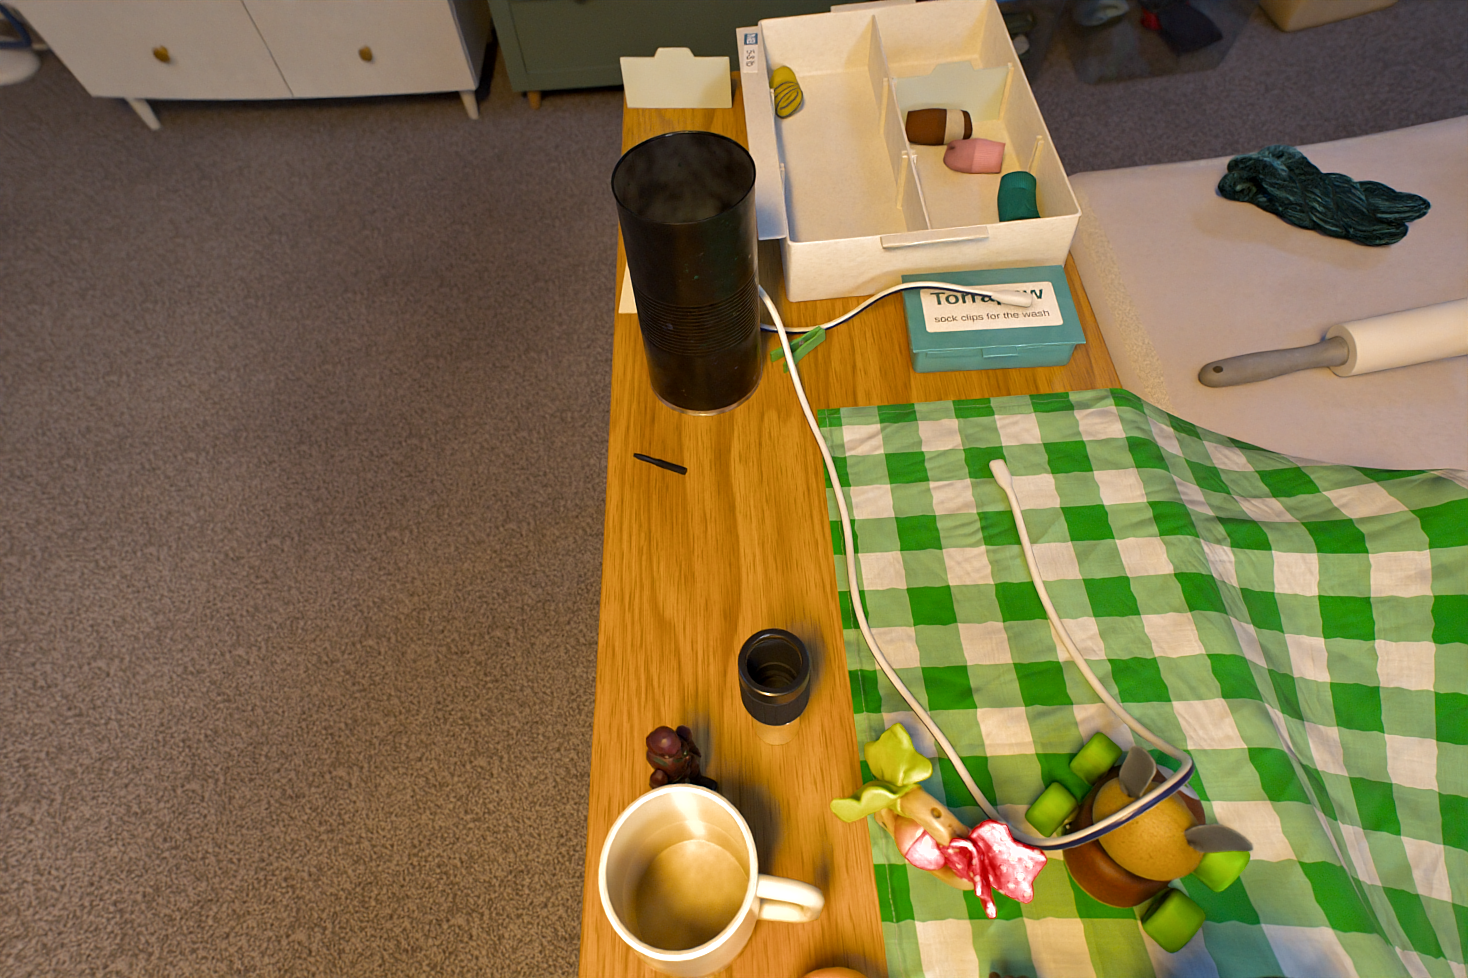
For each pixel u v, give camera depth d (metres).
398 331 1.906
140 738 1.421
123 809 1.362
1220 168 1.134
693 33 2.157
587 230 2.059
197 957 1.243
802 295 0.821
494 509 1.624
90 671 1.493
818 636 0.633
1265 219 1.077
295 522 1.636
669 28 2.145
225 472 1.713
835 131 0.967
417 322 1.918
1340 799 0.621
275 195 2.196
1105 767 0.542
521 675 1.434
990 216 0.872
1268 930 0.520
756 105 0.893
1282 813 0.549
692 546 0.683
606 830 0.567
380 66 2.171
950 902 0.532
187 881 1.296
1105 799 0.490
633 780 0.584
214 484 1.698
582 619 1.483
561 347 1.851
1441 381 0.926
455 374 1.824
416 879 1.270
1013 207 0.829
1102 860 0.502
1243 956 0.513
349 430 1.755
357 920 1.247
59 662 1.507
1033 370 0.762
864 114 0.981
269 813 1.338
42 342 1.938
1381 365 0.904
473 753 1.366
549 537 1.581
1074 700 0.596
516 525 1.601
